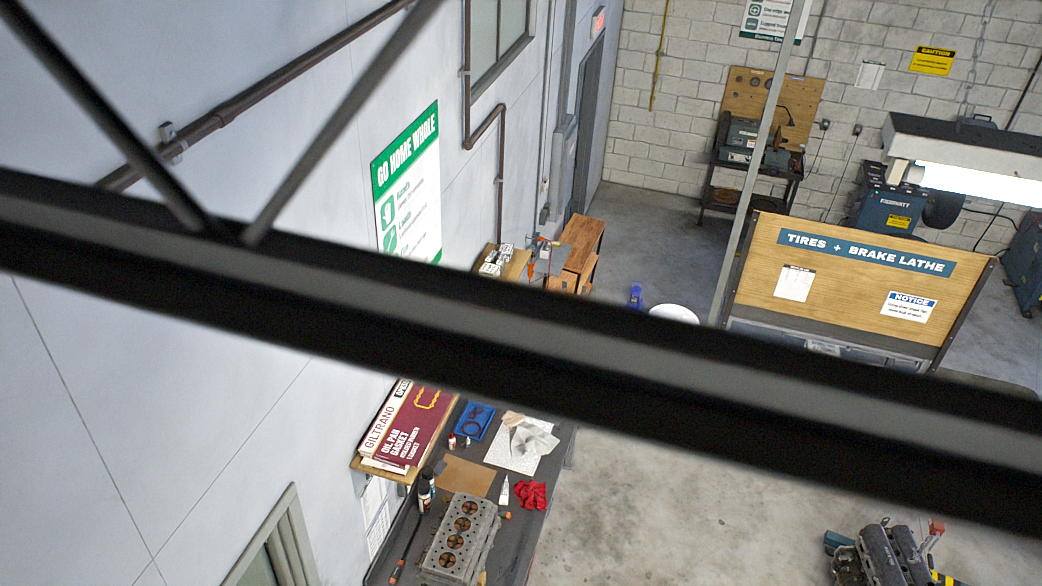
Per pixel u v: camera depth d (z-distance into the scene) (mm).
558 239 6014
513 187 4427
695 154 7885
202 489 1875
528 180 4783
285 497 2316
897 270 4572
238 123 1693
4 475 1260
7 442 1252
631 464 5108
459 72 3037
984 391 278
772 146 7065
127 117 1360
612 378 305
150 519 1690
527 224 5053
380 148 2476
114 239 351
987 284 7110
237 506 2066
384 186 2564
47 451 1344
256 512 2183
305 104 1956
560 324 298
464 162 3397
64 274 348
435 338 324
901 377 285
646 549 4567
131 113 1368
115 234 349
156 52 1395
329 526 2764
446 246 3411
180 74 1472
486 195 3884
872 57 6766
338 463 2718
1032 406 275
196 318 327
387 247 2711
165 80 1435
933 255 4440
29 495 1324
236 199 1750
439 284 331
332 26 2001
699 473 5071
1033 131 6709
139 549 1673
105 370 1448
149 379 1583
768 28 6890
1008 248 7273
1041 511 263
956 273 4463
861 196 7022
